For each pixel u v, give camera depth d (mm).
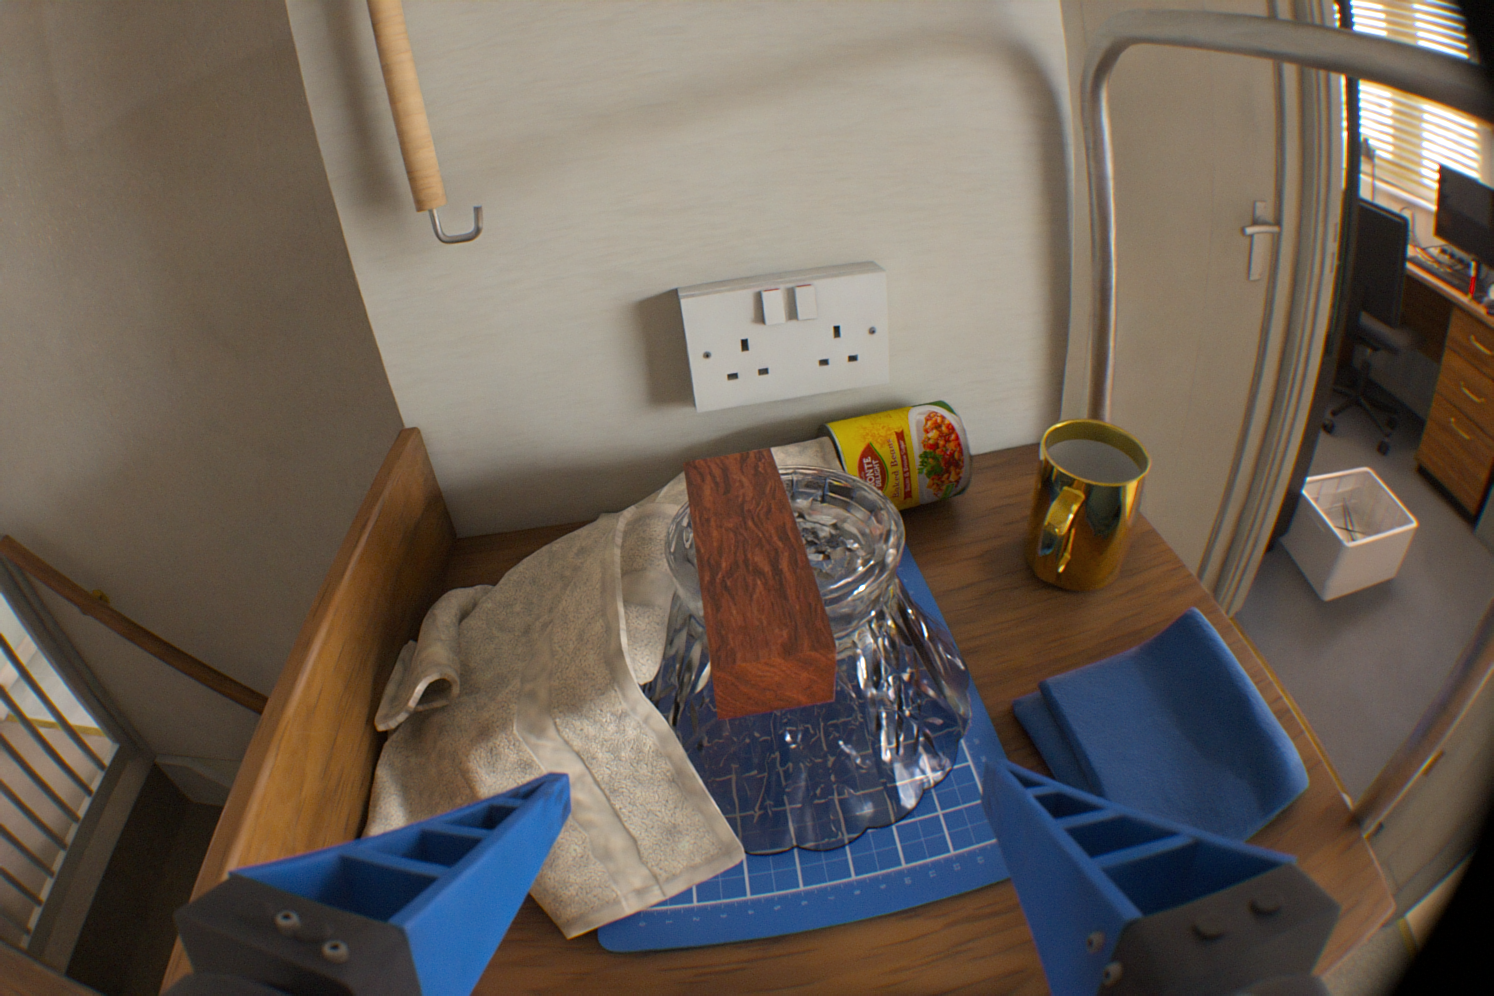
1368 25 1062
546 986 251
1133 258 853
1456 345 885
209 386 990
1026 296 477
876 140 428
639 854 297
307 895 76
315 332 947
